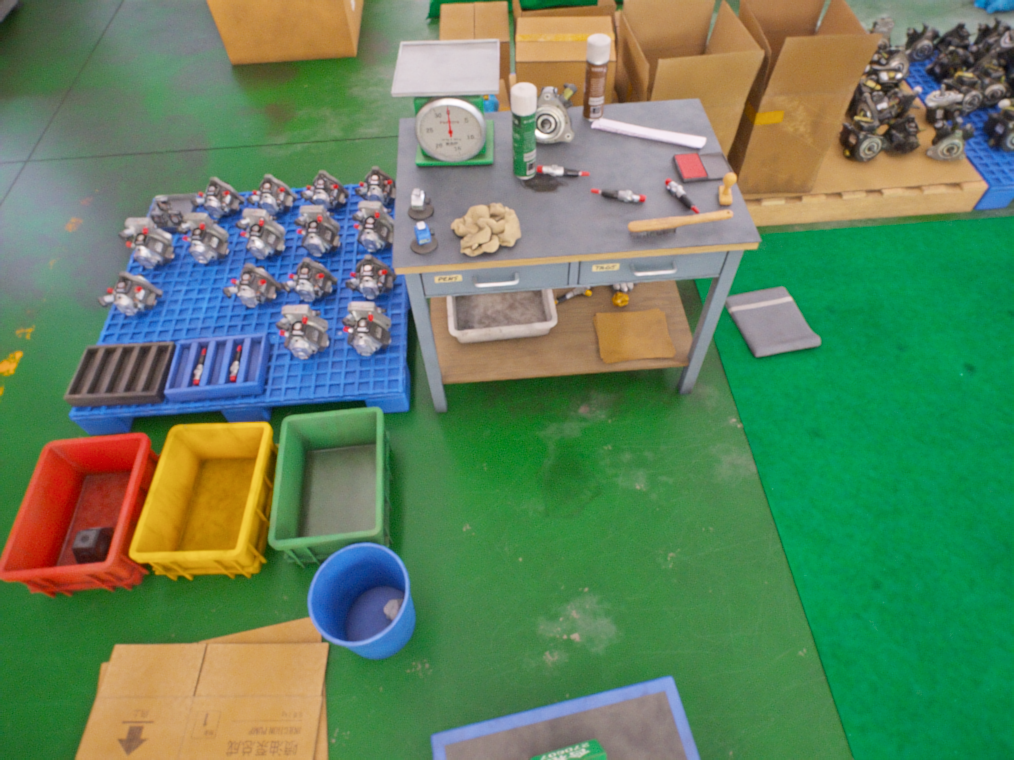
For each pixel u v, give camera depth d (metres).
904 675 1.682
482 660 1.736
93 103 3.405
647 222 1.603
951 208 2.700
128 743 1.627
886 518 1.933
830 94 2.260
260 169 3.031
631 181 1.754
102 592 1.875
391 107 3.303
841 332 2.354
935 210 2.703
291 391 2.132
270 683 1.700
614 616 1.793
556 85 2.224
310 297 2.306
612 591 1.834
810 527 1.924
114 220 2.845
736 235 1.618
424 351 1.920
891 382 2.220
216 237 2.445
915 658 1.705
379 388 2.129
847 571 1.845
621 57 2.461
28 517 1.826
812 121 2.344
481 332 2.085
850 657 1.711
